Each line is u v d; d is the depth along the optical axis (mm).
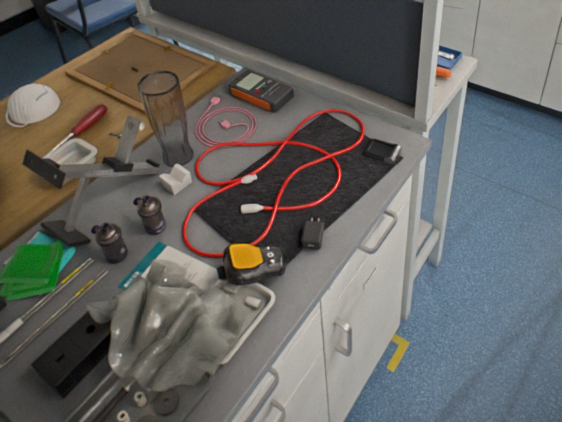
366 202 1074
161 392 796
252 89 1330
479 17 2458
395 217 1172
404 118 1284
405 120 1285
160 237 1023
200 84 1455
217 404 785
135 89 1429
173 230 1035
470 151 2422
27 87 1372
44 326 889
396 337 1759
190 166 1169
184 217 1059
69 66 1544
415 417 1569
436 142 2475
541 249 2005
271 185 1112
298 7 1333
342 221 1039
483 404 1591
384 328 1543
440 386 1635
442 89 1353
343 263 977
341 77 1378
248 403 905
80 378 814
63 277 961
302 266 963
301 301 909
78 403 792
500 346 1725
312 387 1164
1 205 1139
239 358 837
